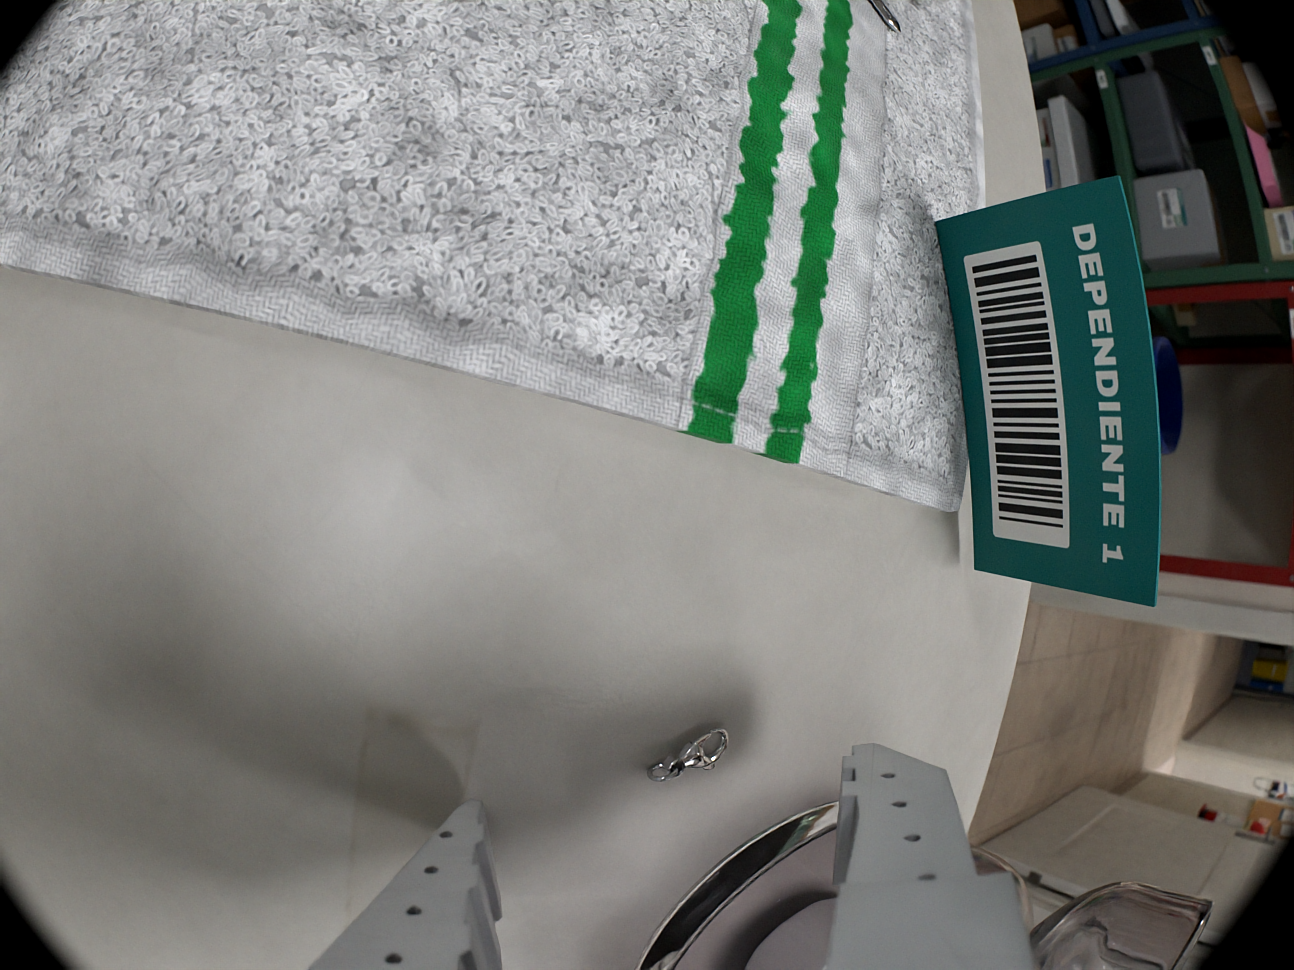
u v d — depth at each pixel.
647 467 0.116
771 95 0.121
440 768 0.101
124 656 0.077
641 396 0.110
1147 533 0.105
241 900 0.083
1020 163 0.174
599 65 0.103
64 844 0.068
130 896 0.073
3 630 0.066
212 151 0.076
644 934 0.121
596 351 0.106
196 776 0.081
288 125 0.081
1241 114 0.861
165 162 0.072
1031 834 1.820
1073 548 0.124
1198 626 1.244
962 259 0.139
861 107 0.133
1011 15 0.182
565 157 0.102
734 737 0.127
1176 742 3.137
